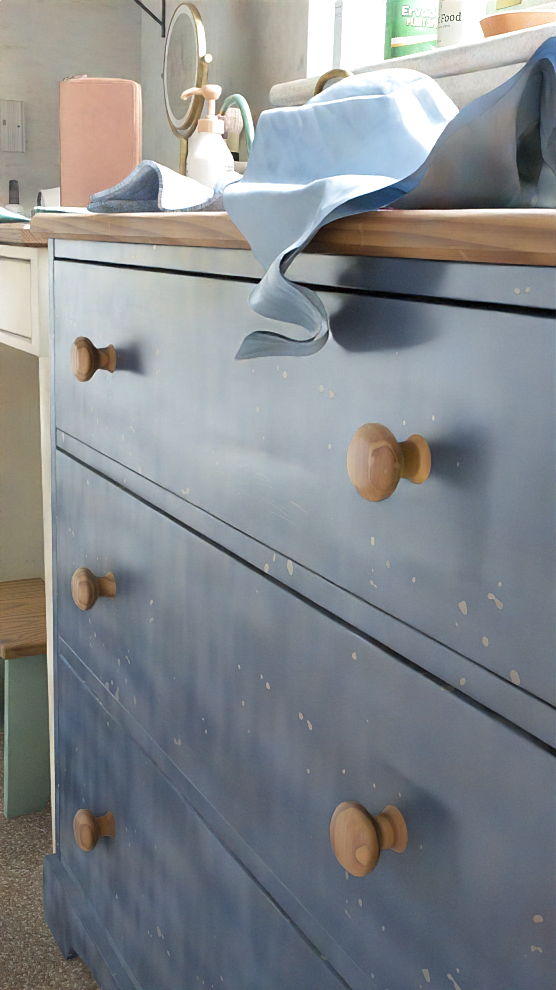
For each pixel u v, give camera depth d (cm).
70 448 108.4
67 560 111.7
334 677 64.9
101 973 107.1
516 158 62.5
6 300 127.4
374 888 62.6
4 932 123.2
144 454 90.1
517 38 110.4
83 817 102.8
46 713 146.5
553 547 47.3
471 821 53.9
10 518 178.3
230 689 78.3
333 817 59.5
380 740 60.9
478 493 51.6
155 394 87.0
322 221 56.7
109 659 102.0
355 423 60.8
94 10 203.8
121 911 104.2
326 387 63.4
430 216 51.3
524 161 64.6
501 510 50.2
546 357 46.8
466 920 54.9
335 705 65.1
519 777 50.4
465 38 127.2
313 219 59.5
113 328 94.6
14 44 198.8
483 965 53.9
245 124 146.9
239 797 78.2
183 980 90.8
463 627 53.4
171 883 91.7
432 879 57.3
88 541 105.1
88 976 116.4
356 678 62.7
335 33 147.5
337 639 64.3
